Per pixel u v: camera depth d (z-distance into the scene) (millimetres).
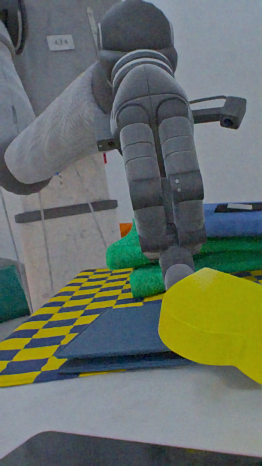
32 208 1543
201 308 251
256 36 3837
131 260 504
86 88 620
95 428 233
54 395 282
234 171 3934
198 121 453
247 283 292
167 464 174
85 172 1607
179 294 264
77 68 1336
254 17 3826
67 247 1570
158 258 429
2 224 2482
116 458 184
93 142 697
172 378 281
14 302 2144
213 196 3960
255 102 3879
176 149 380
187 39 3870
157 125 409
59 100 693
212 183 3952
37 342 398
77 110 645
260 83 3865
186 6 3850
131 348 298
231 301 264
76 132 680
